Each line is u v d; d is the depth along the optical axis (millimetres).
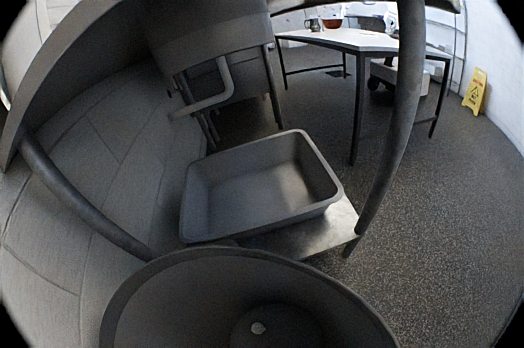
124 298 218
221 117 1870
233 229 472
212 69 1100
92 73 190
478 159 700
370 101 1505
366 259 645
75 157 272
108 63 213
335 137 1237
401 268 556
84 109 309
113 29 85
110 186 386
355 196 878
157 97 796
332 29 1306
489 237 365
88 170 312
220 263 285
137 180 522
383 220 740
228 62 1089
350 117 1374
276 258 227
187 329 349
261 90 1286
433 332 273
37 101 68
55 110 180
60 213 198
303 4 371
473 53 718
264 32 531
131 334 198
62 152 230
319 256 719
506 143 581
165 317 294
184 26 279
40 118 119
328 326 384
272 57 3716
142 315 242
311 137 1294
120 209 403
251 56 1089
